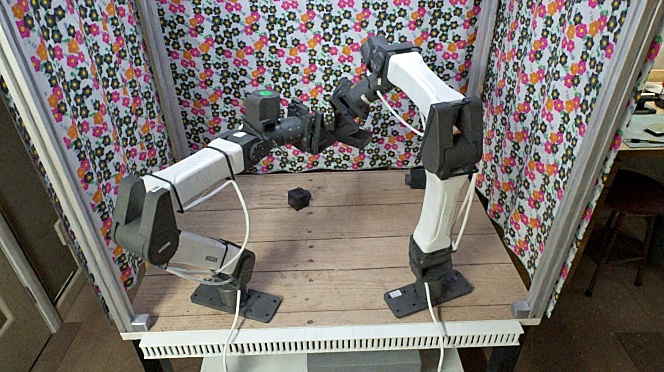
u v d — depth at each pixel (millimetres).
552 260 842
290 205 1282
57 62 779
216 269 864
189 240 767
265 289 1024
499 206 1178
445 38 1211
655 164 2285
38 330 1803
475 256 1099
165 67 1188
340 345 927
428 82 792
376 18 1175
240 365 1494
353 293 1009
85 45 850
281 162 1429
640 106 1764
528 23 998
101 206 900
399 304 967
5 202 1631
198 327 940
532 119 999
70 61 811
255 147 832
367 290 1015
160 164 1211
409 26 1186
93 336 1880
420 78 805
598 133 686
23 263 1700
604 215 2463
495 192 1182
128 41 1061
